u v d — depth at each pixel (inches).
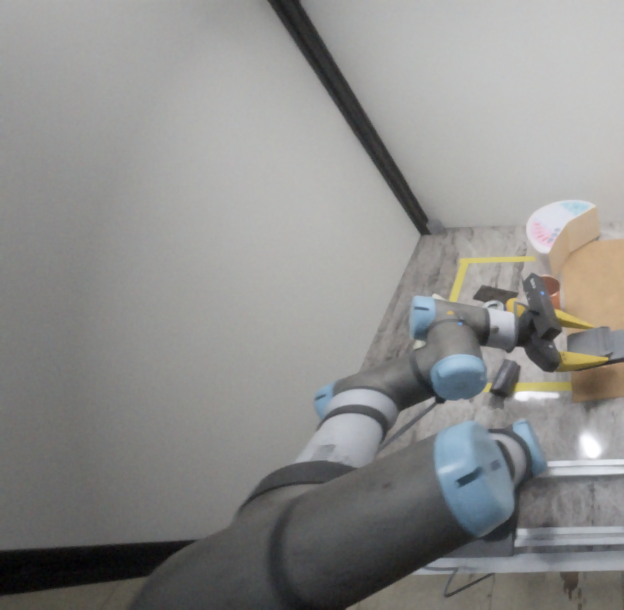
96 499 13.45
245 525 5.84
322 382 24.52
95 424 13.48
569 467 22.24
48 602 48.82
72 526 12.82
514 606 47.01
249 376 19.44
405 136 30.01
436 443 6.42
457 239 38.17
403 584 48.84
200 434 16.99
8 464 11.48
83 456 13.14
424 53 24.71
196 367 16.90
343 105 26.73
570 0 22.34
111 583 49.95
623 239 37.06
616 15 23.06
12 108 11.76
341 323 26.49
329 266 25.46
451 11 22.70
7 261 11.57
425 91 26.90
